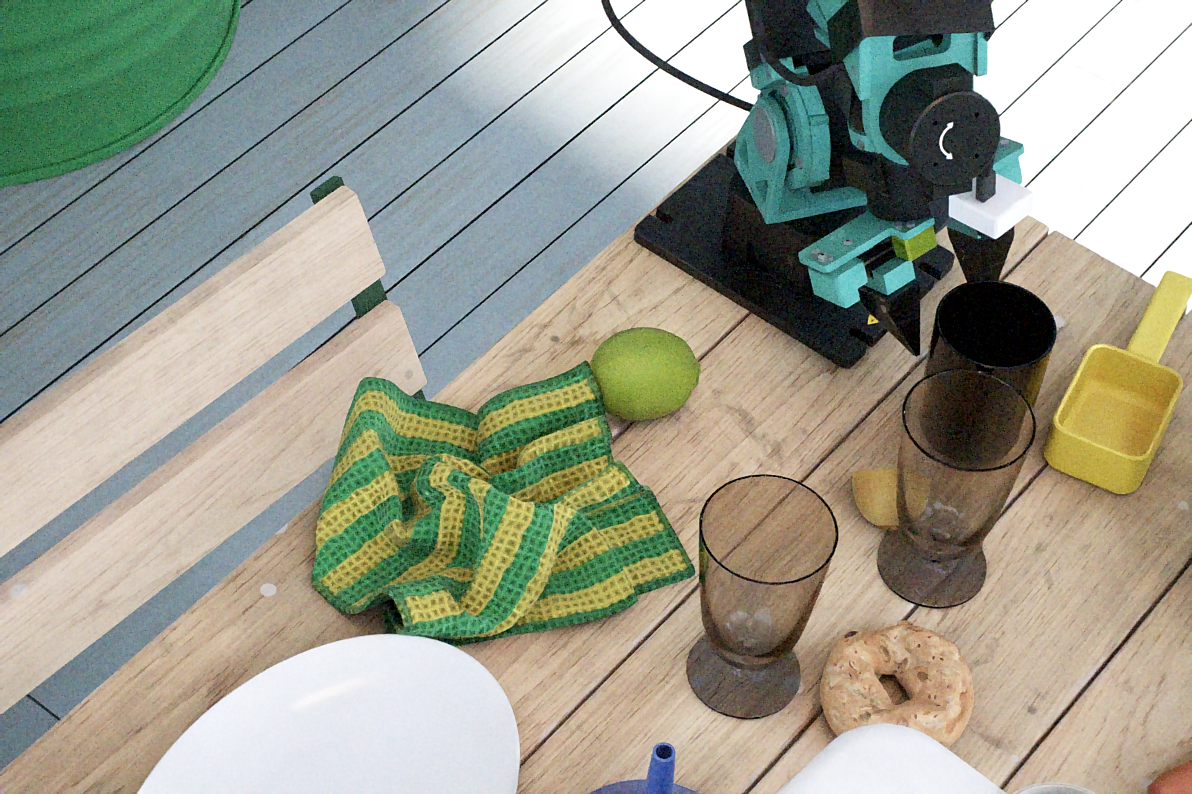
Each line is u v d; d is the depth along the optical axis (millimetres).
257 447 1669
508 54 2952
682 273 1757
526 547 1537
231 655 1539
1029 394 1601
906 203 1565
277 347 1664
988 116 1474
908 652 1539
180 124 2855
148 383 1599
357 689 1512
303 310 1672
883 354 1719
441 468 1566
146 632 2418
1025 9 3049
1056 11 3049
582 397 1632
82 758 1488
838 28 1495
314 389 1692
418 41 2957
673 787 1388
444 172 2825
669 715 1528
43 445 1555
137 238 2738
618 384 1628
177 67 2821
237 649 1542
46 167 2775
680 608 1578
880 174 1555
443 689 1511
